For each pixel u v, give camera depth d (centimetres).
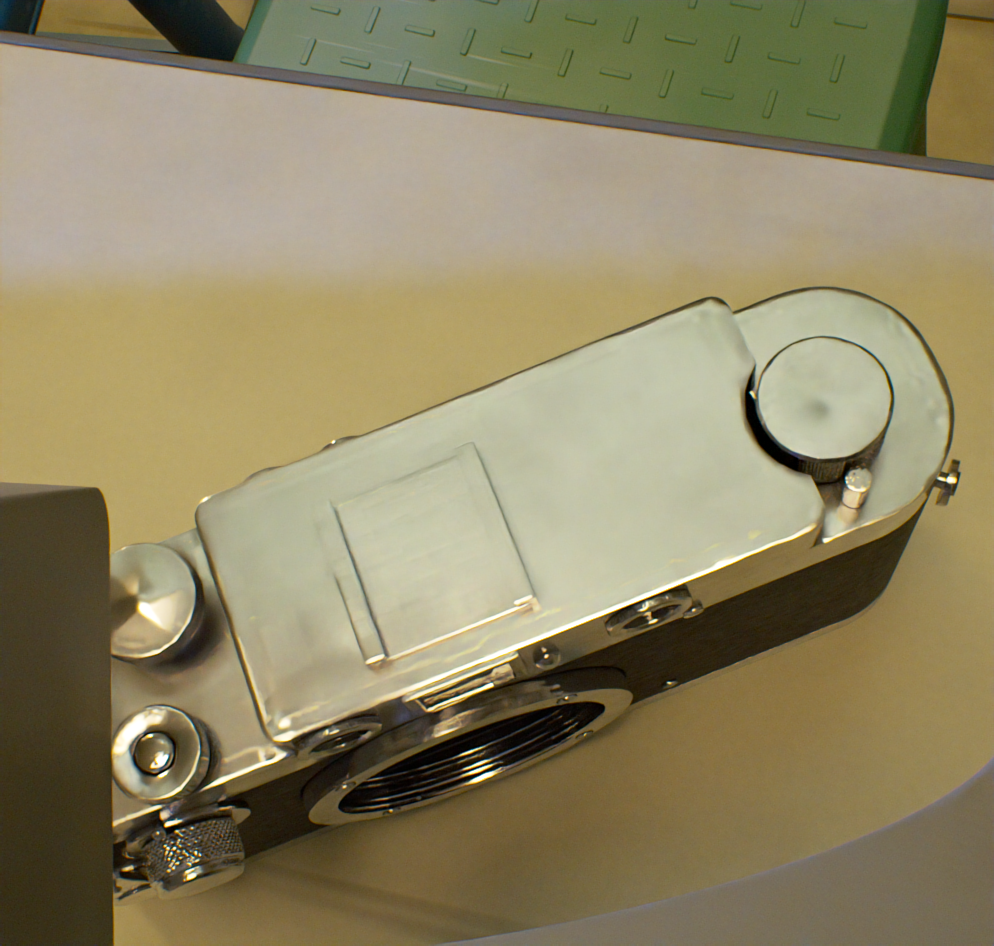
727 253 25.6
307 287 26.4
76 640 10.3
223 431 25.8
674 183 26.1
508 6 63.3
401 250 26.4
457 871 23.0
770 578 18.6
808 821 22.6
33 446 26.2
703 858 22.6
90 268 27.1
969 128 107.7
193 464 25.7
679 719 23.3
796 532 17.2
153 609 17.9
